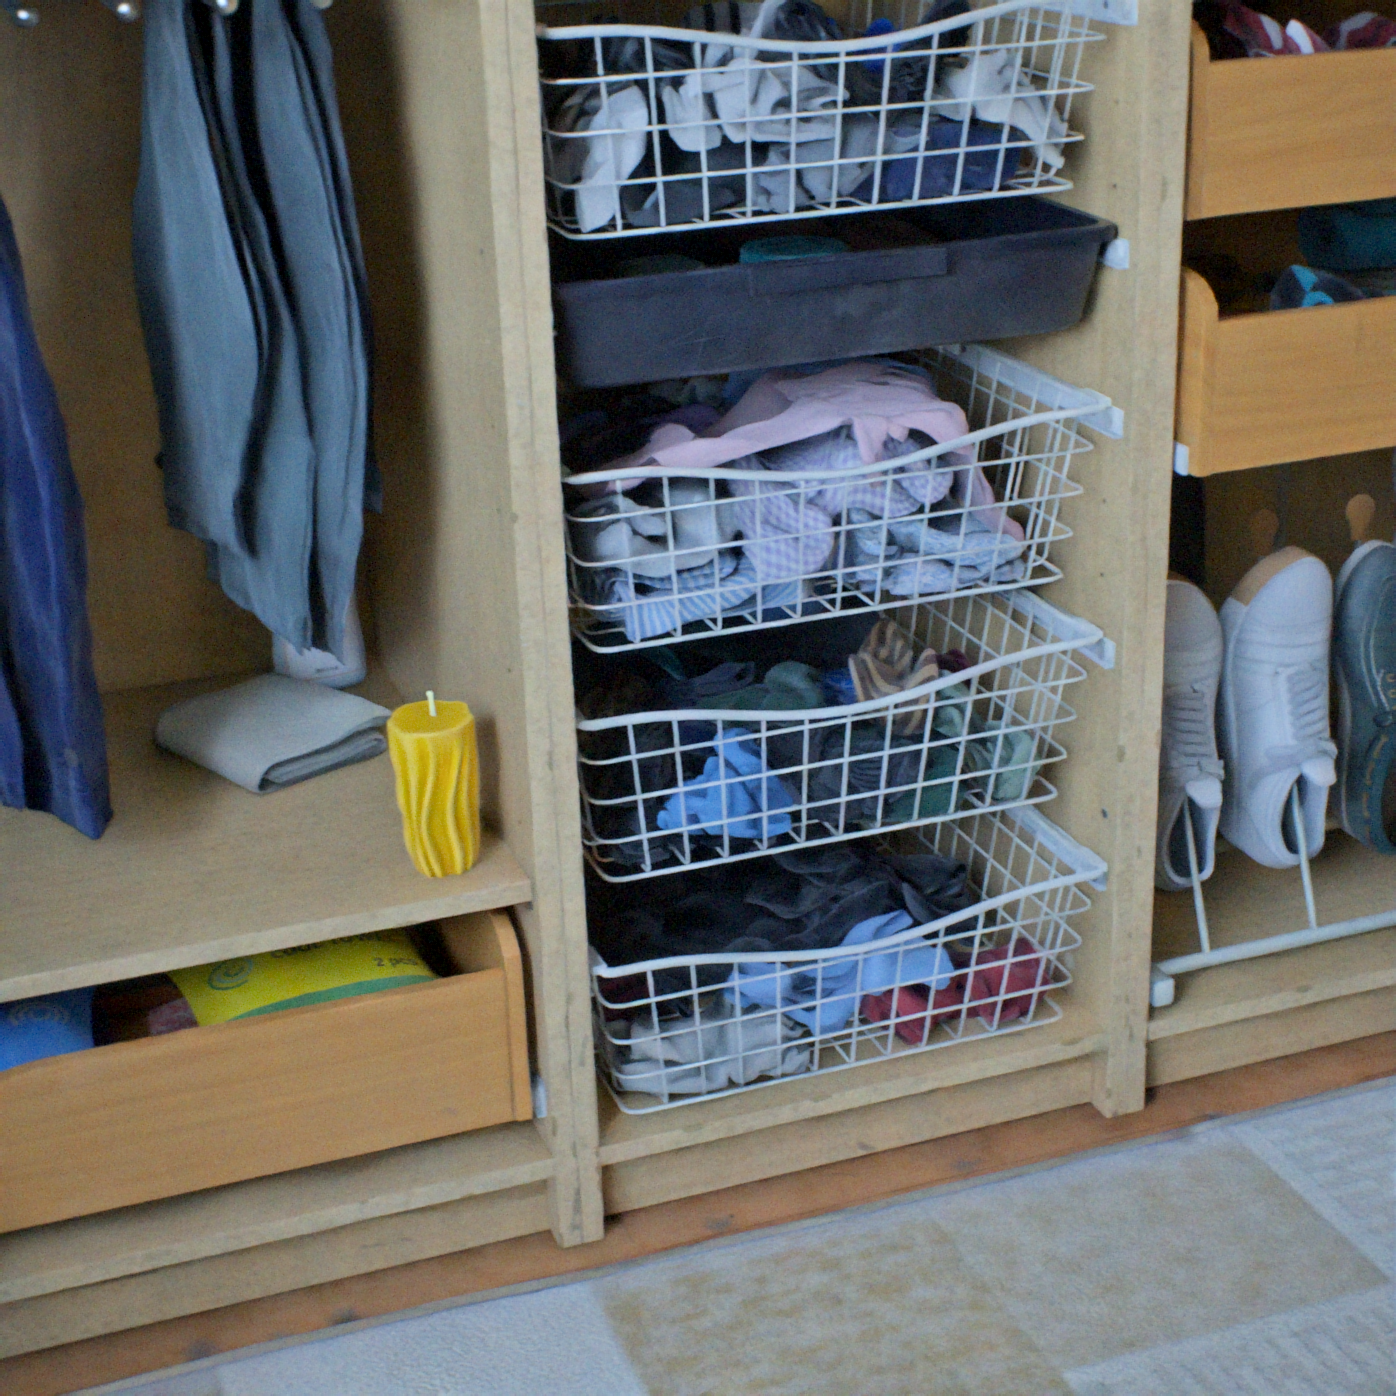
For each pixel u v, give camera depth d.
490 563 1.819
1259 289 2.426
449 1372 1.818
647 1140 1.962
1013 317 1.852
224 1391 1.806
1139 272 1.840
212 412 1.848
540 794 1.816
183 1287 1.890
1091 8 1.839
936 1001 2.068
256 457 1.872
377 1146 1.890
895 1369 1.803
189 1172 1.840
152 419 2.185
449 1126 1.907
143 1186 1.830
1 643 1.824
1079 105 1.883
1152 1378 1.784
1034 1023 2.085
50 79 2.054
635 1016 2.097
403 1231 1.943
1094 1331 1.838
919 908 2.126
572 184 1.754
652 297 1.735
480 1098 1.908
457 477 1.878
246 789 2.035
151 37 1.769
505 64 1.615
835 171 1.765
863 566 1.886
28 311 1.690
